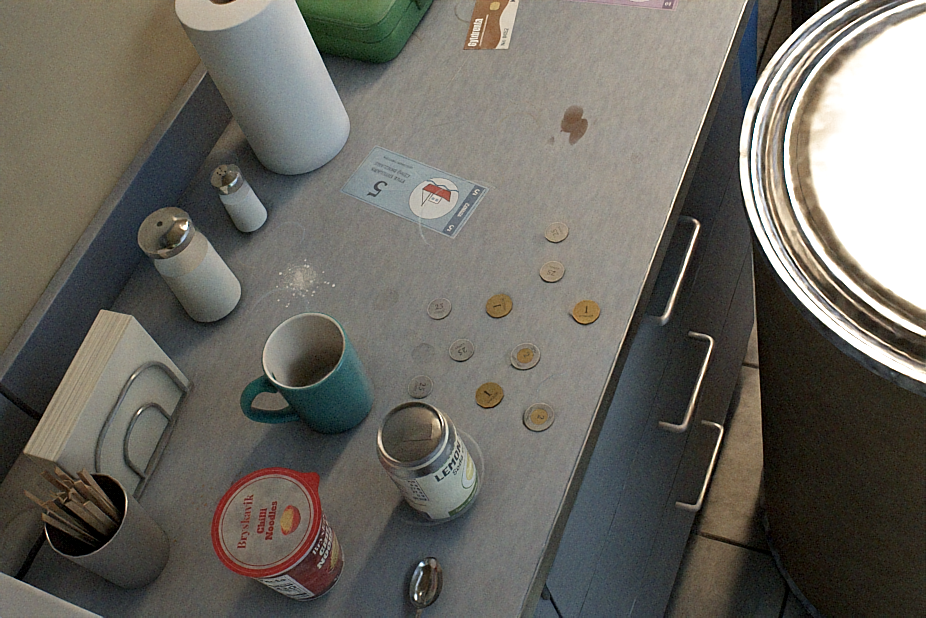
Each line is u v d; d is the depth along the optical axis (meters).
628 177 1.197
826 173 1.178
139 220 1.221
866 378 1.097
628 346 1.101
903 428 1.121
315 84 1.212
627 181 1.194
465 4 1.401
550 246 1.159
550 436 1.030
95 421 0.992
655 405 1.375
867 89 1.238
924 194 1.142
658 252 1.145
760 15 2.583
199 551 1.013
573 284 1.126
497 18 1.376
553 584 1.104
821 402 1.221
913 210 1.133
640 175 1.196
